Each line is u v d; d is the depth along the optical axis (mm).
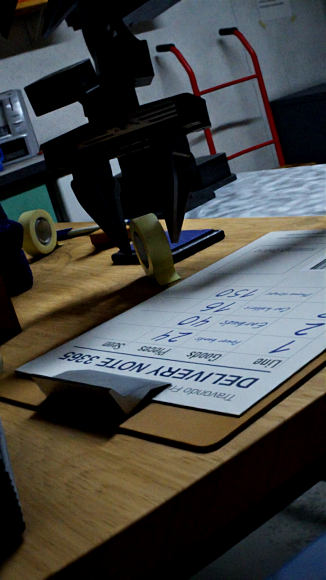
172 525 331
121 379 445
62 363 520
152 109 650
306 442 376
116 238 678
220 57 3356
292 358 422
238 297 551
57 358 532
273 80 3544
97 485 358
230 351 458
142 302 607
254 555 1698
